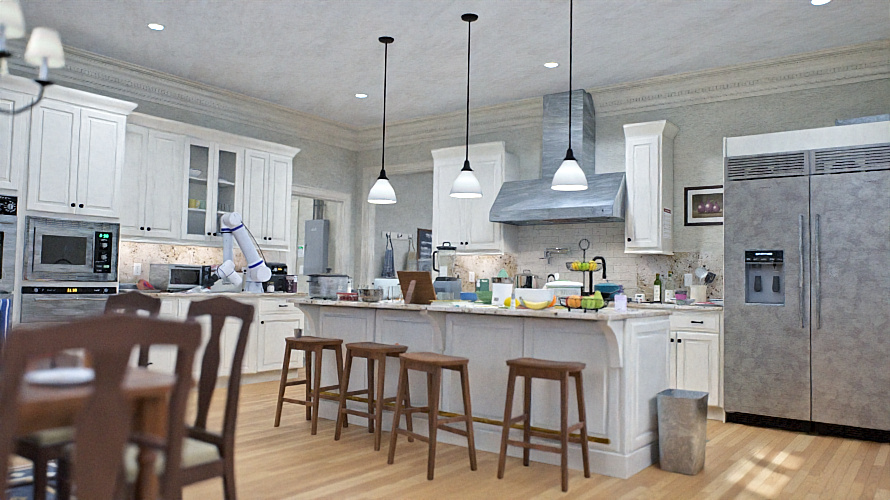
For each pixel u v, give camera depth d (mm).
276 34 5294
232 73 6332
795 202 5028
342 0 4622
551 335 4051
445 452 4216
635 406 3808
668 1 4517
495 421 4178
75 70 5907
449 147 7437
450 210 7432
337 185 8537
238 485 3449
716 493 3485
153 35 5368
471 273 7595
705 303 5520
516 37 5248
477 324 4391
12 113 2266
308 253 9149
